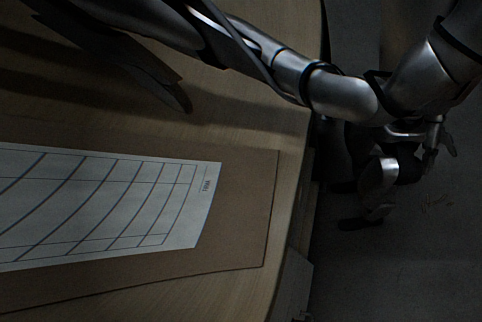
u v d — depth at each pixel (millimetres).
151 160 352
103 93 383
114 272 303
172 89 354
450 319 1123
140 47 339
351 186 1212
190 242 321
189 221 330
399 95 289
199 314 302
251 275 325
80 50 402
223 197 352
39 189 324
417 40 314
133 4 289
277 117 436
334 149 1329
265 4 536
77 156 341
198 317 301
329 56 1032
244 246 333
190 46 307
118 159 346
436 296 1149
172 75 351
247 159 385
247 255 329
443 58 250
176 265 311
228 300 310
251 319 308
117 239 313
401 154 579
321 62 300
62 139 347
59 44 399
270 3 542
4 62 377
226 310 307
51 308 295
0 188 321
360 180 671
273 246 346
